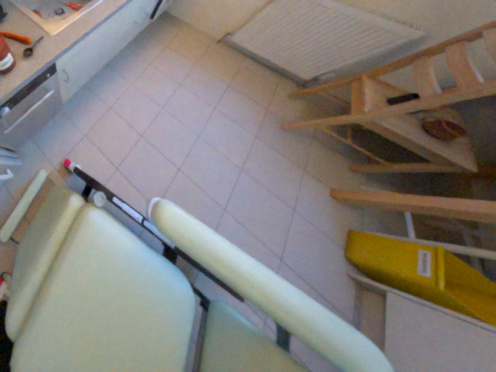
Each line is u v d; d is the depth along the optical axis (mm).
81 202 811
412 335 750
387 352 766
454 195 1186
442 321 723
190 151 1335
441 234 1084
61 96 1228
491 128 1082
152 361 532
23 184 1228
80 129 1424
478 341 654
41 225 858
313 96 1567
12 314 634
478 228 1098
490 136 1101
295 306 418
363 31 1148
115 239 679
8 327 620
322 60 1369
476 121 1104
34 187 1125
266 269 462
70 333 559
